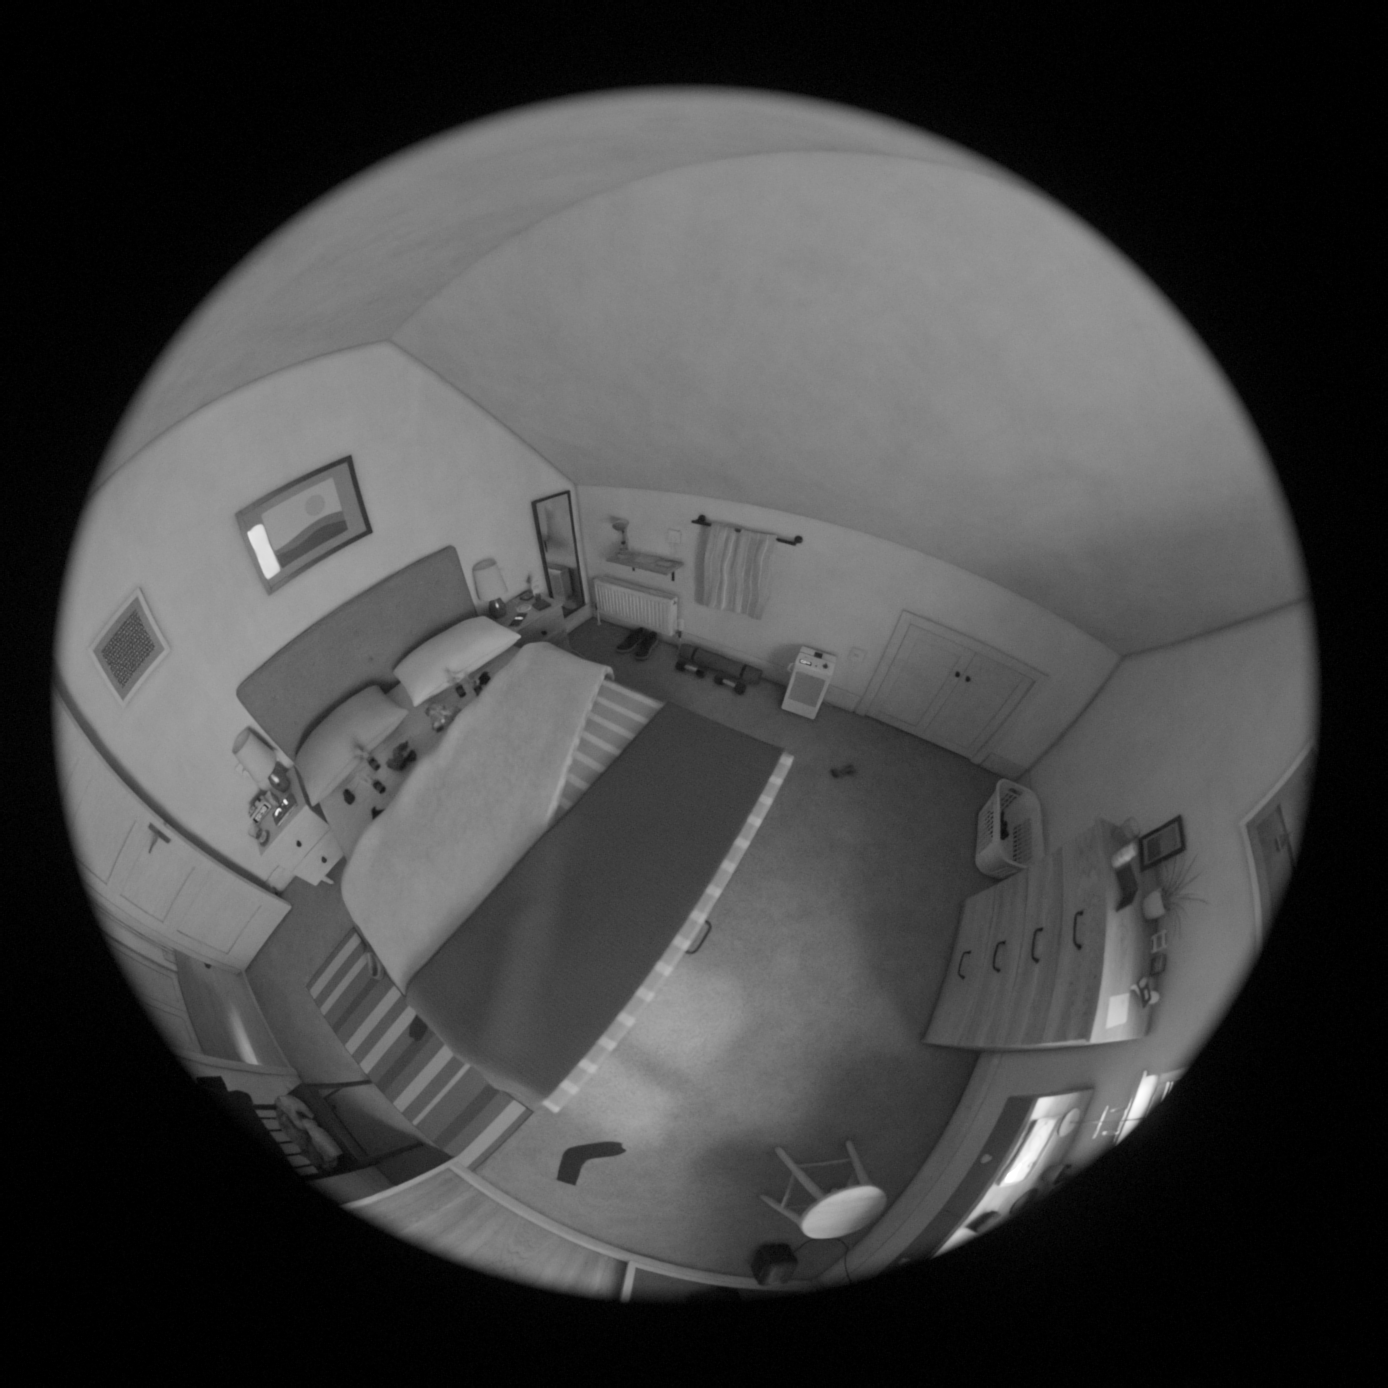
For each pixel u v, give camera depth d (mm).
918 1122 468
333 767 991
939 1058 712
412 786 1039
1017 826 1485
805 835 1655
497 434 1526
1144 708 741
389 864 826
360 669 1360
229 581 605
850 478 1190
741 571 1966
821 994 1074
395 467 1137
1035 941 640
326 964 830
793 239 279
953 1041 638
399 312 470
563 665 1561
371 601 1294
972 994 757
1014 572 1125
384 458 1059
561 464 1941
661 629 2575
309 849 1012
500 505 1817
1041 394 351
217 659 637
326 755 985
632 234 327
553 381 1074
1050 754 1502
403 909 732
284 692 979
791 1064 844
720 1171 442
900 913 1309
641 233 323
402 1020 782
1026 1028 395
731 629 2416
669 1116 675
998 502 834
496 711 1344
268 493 623
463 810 1014
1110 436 277
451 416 1227
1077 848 682
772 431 1100
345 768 1042
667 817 1067
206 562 459
